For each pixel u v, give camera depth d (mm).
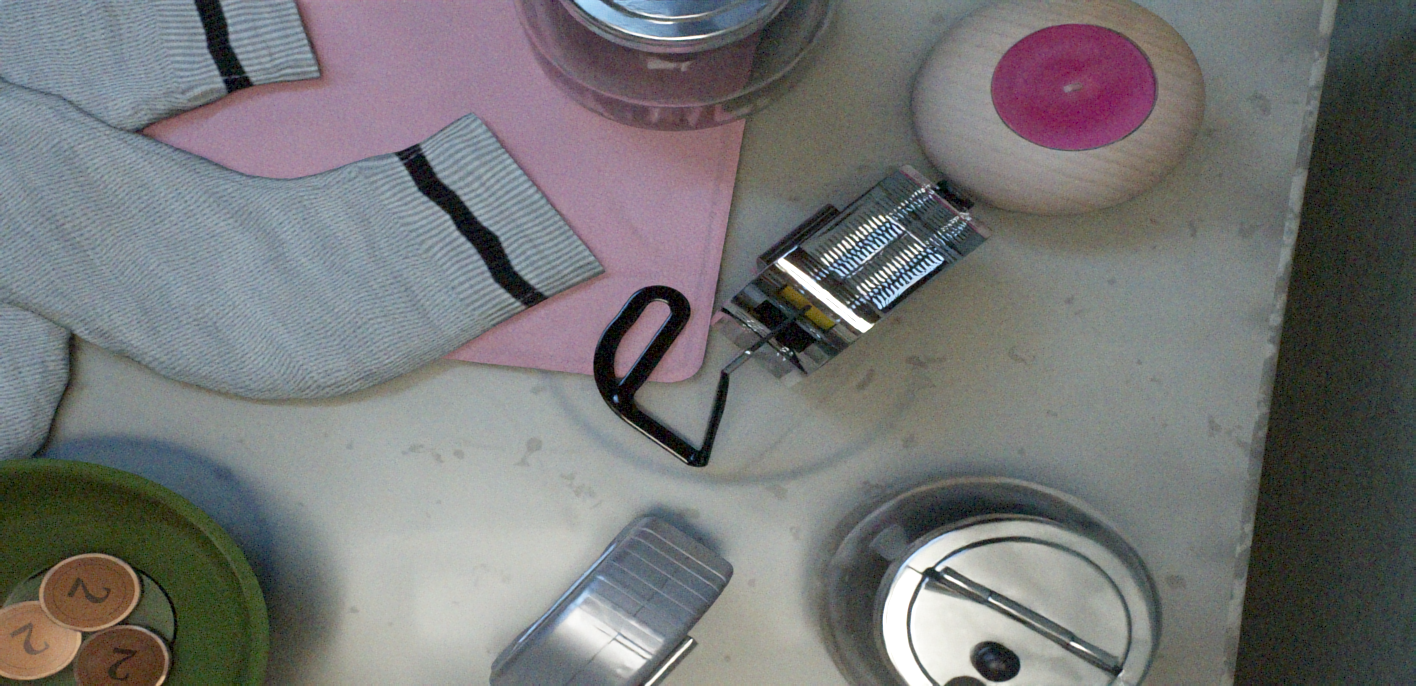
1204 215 482
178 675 463
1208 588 474
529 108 481
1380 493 560
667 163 480
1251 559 668
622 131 481
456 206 471
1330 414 613
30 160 464
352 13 484
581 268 470
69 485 447
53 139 465
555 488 477
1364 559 564
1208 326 479
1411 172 582
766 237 482
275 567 476
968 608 394
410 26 483
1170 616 473
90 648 465
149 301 469
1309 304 652
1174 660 472
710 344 480
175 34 476
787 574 475
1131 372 478
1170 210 482
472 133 473
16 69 474
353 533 477
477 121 473
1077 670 393
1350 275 617
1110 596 395
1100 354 479
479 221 471
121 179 468
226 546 426
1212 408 477
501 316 472
